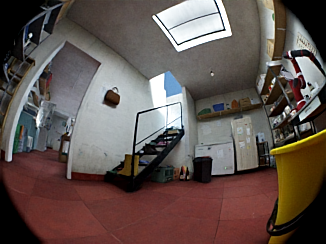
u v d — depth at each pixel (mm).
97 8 787
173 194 1054
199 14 1224
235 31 1192
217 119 3171
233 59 1899
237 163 1946
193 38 1834
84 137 1235
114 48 1818
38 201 169
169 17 1378
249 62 1812
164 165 2670
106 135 1575
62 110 4572
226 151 2155
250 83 2521
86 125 1293
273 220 74
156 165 1570
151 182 1725
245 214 349
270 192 463
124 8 953
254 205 405
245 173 1720
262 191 567
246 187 856
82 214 333
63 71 2051
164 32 1536
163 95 3549
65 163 1773
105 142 1534
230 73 2365
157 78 3403
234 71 2259
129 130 2038
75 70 2177
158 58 2195
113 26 1284
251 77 2274
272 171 1092
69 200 415
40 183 364
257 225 192
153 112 2867
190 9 1142
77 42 1069
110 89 1761
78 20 859
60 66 1826
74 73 2277
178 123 3964
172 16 1350
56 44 714
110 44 1693
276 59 828
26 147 865
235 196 704
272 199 343
